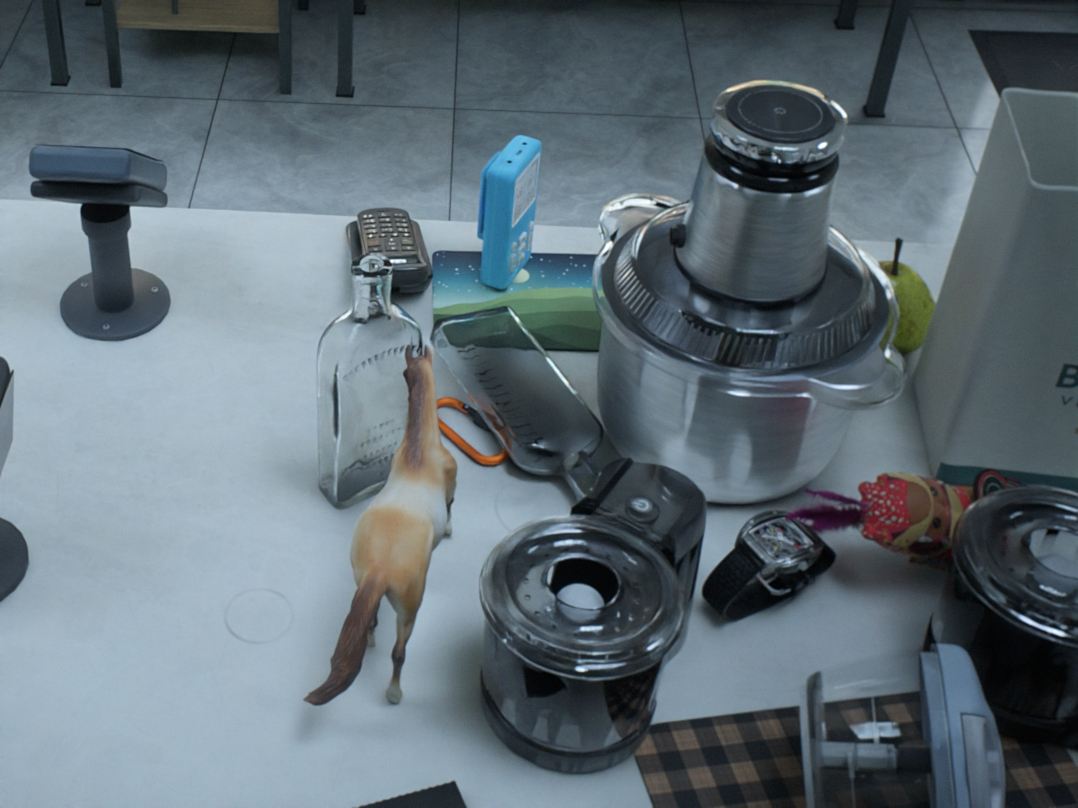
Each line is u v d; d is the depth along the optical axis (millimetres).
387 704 1019
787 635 1052
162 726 1012
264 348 1302
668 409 1096
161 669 1048
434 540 995
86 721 1017
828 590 1080
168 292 1356
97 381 1277
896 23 3063
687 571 998
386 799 953
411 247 1323
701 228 1064
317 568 1112
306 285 1366
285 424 1229
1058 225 1005
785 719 998
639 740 975
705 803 953
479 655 1047
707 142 1052
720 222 1047
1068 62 3321
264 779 979
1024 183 1007
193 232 1433
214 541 1136
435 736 999
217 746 999
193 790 974
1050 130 1091
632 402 1123
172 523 1151
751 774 968
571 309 1323
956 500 1039
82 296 1355
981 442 1125
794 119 1017
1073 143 1094
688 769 972
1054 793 950
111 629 1076
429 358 1065
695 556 998
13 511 1166
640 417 1122
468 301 1336
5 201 1482
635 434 1135
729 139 1015
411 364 1061
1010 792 952
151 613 1086
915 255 1368
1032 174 1115
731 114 1025
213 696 1029
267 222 1441
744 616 1062
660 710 1008
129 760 993
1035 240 1013
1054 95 1074
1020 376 1083
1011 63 3326
